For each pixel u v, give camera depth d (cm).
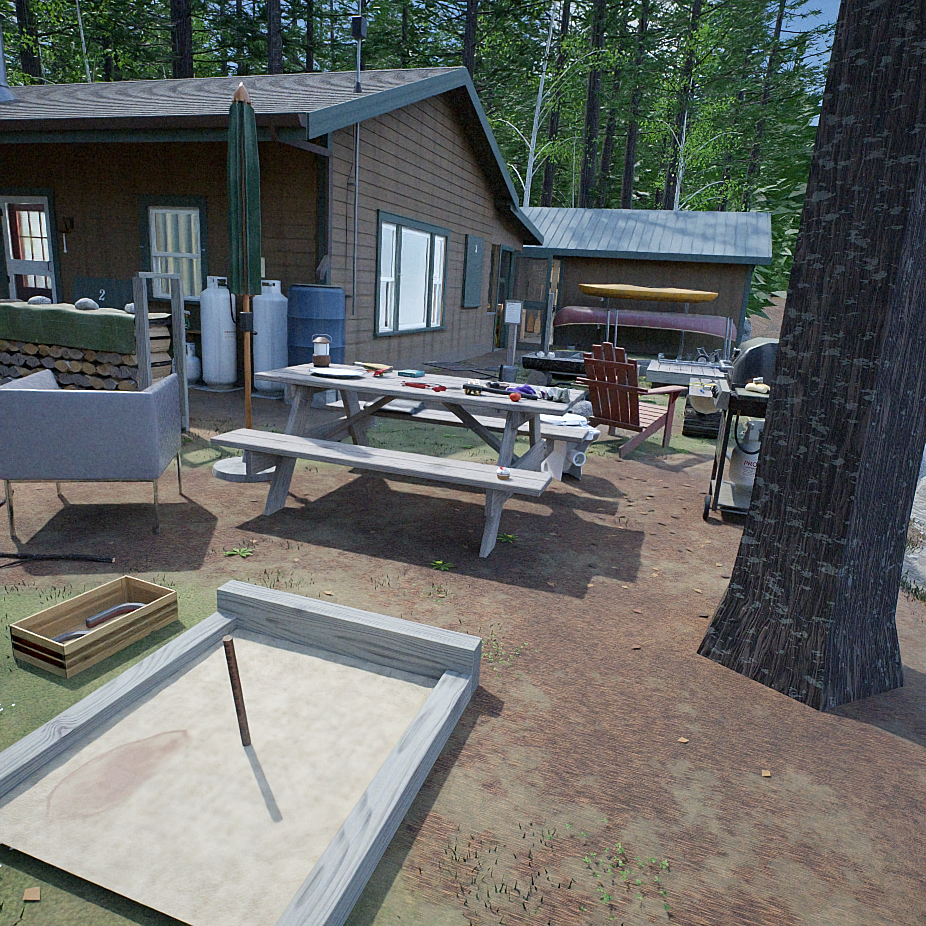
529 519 390.1
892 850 167.2
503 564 324.7
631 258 1503.5
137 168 759.4
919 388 215.4
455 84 877.2
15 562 291.2
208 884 142.7
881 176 198.0
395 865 154.1
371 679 219.3
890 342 204.3
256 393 732.5
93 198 788.5
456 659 216.2
